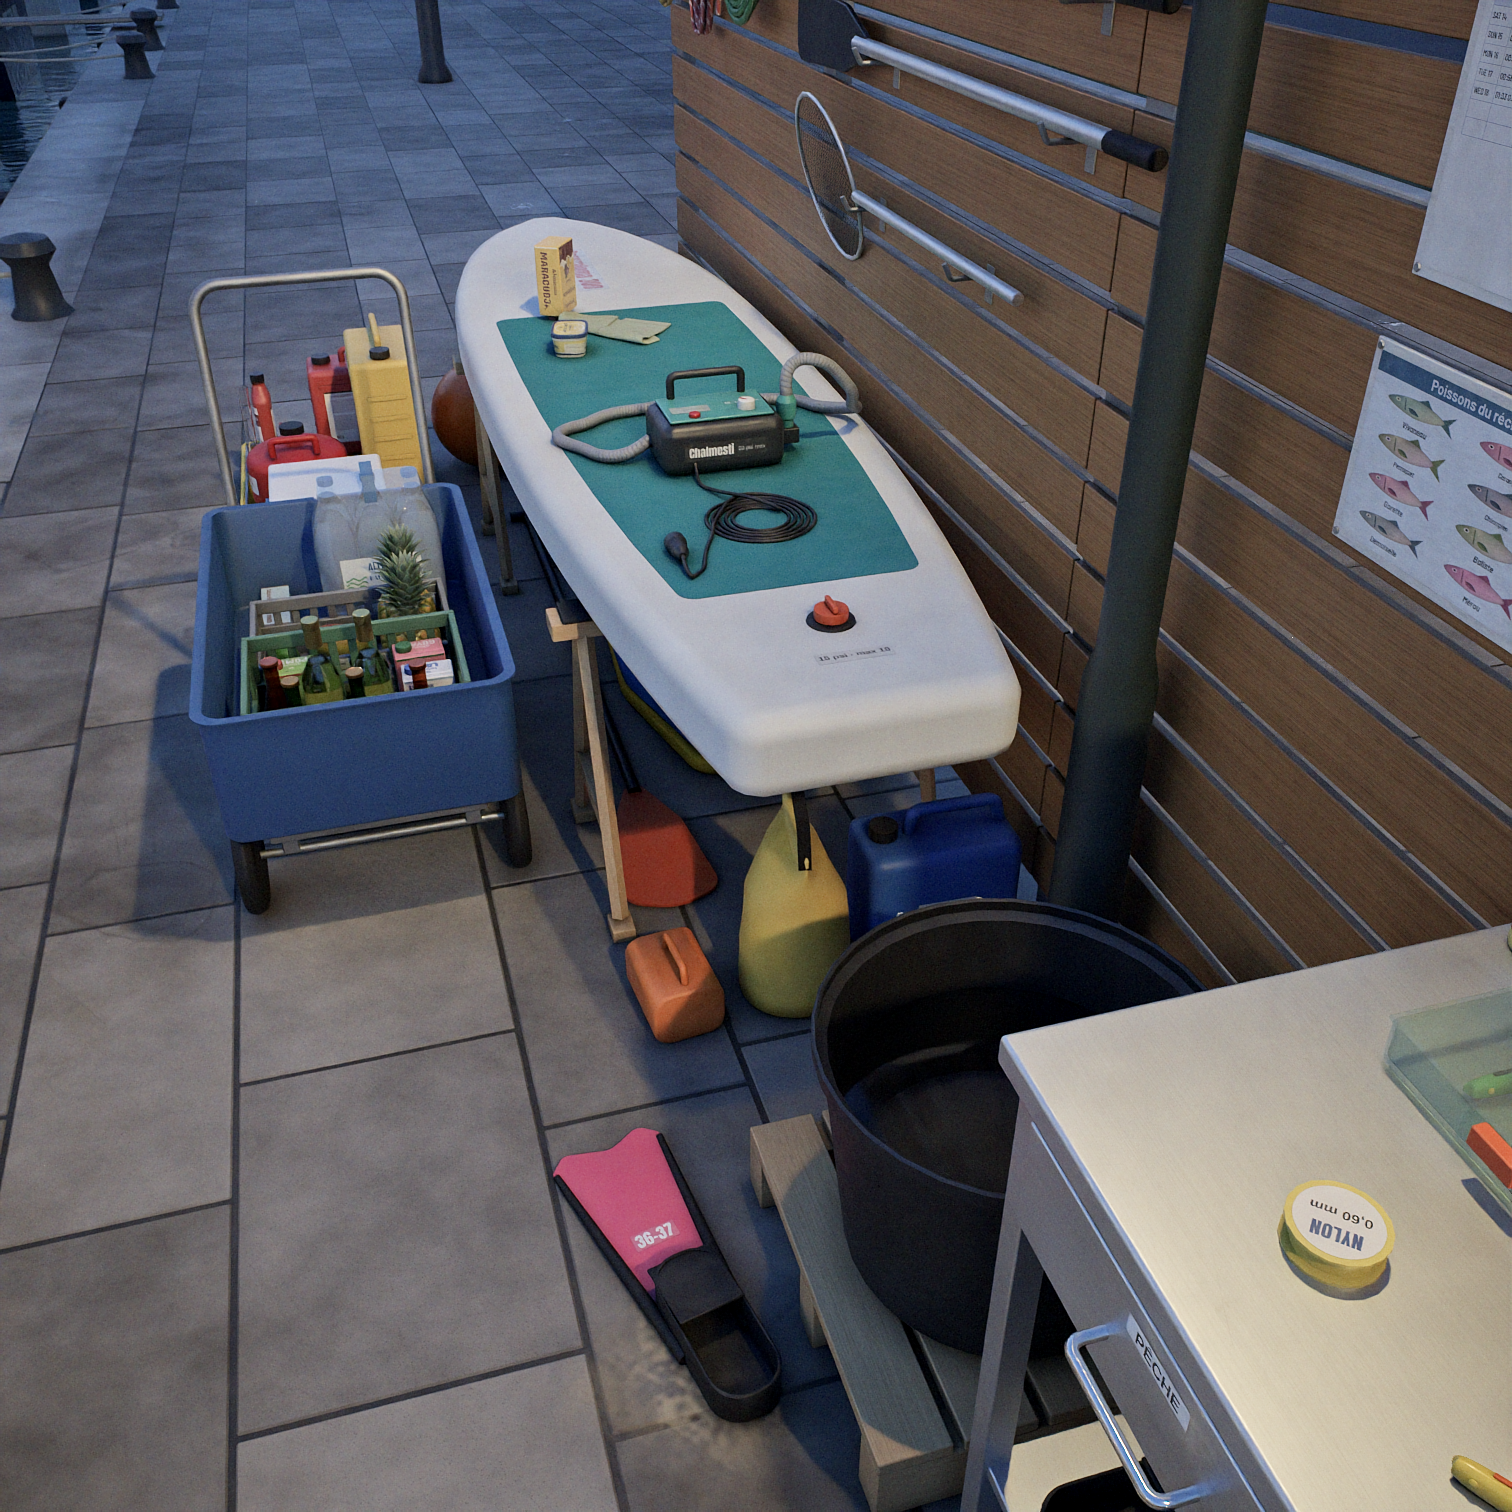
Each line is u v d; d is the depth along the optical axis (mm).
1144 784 2215
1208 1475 1031
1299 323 1683
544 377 3144
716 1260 2048
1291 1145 1175
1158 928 2246
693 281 3774
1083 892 2202
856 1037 1983
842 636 2164
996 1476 1601
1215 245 1679
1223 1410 989
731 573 2340
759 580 2318
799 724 1996
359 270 3110
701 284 3750
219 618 2932
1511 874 1495
